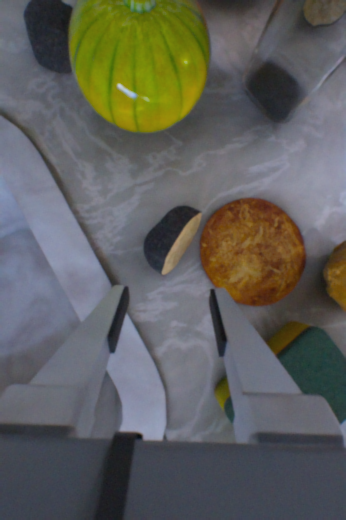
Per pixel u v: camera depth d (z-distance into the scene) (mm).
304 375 167
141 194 200
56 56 190
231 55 223
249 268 194
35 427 54
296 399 61
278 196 214
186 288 196
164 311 193
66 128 199
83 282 184
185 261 199
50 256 184
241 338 82
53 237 185
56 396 60
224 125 215
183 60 141
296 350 168
